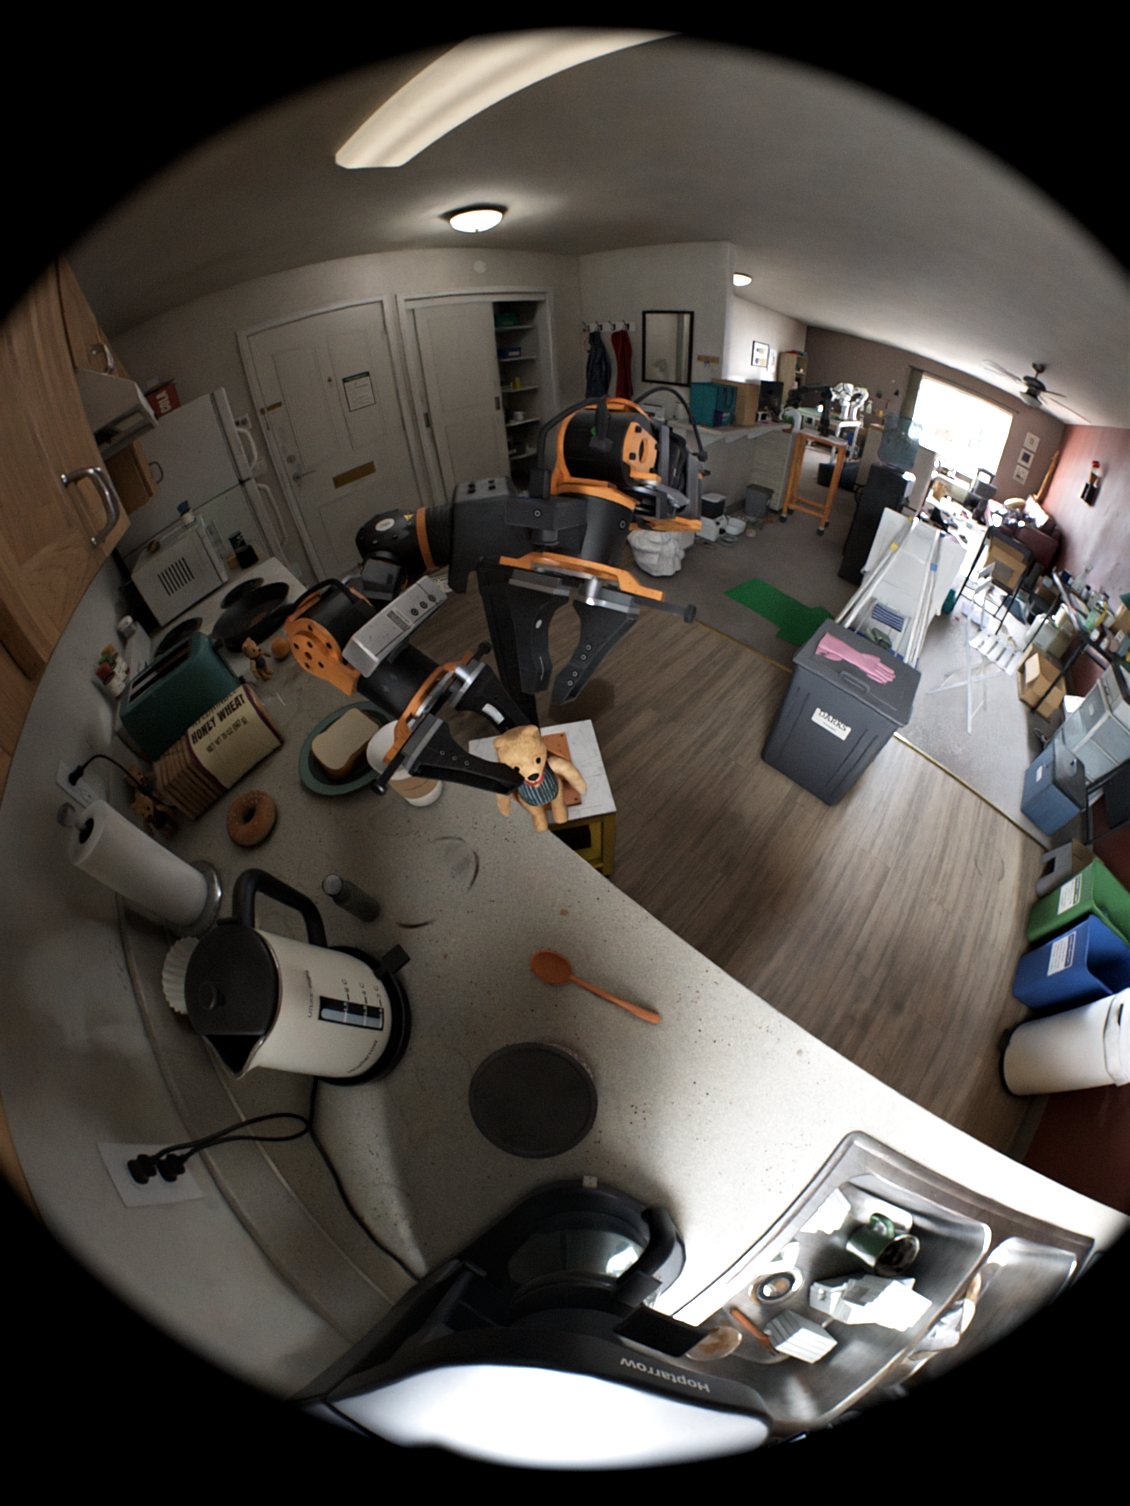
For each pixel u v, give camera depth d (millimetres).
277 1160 273
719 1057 385
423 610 286
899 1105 306
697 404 2191
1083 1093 443
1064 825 1373
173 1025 319
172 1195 116
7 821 200
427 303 1793
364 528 549
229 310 972
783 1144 308
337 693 761
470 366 2398
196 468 1070
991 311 900
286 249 766
